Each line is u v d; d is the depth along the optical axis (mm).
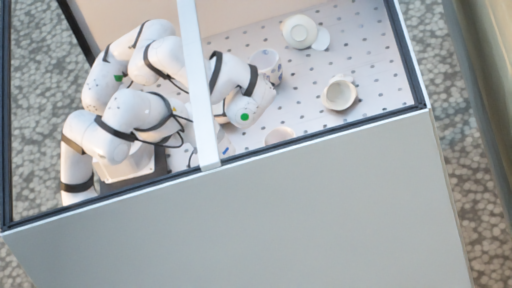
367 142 2328
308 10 3465
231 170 2311
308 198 2417
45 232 2333
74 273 2445
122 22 3368
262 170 2328
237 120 2948
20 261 2382
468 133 4072
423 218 2537
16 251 2357
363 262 2610
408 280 2691
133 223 2367
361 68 3310
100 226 2354
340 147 2324
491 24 2404
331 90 3242
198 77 2419
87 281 2473
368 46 3349
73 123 2704
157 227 2391
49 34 4700
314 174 2367
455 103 4150
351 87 3211
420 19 4388
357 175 2394
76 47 4629
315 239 2519
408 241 2586
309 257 2560
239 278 2567
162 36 2916
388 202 2476
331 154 2333
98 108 3023
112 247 2409
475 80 3486
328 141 2304
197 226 2414
